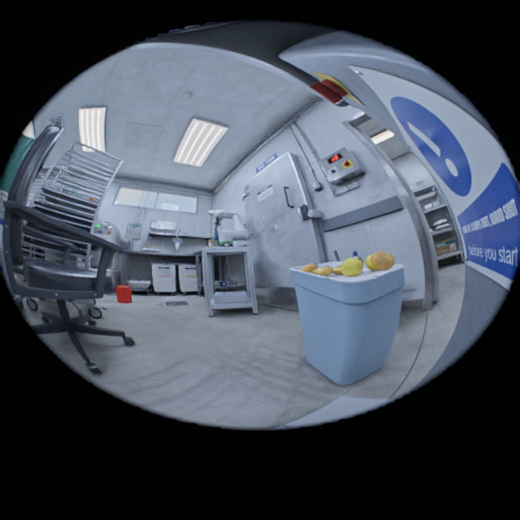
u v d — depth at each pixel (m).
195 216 3.474
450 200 0.081
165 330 0.691
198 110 1.493
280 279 1.449
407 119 0.060
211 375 0.269
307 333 0.413
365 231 0.972
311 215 1.237
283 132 1.914
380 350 0.199
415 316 0.444
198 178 3.321
